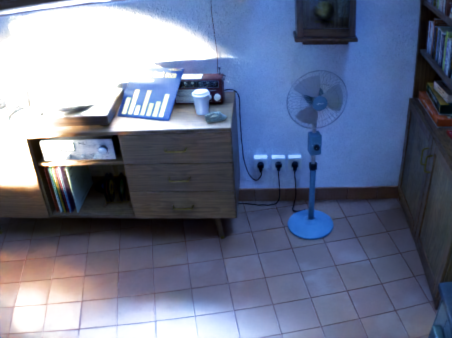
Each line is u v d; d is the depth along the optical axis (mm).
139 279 2658
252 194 3183
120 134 2494
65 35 2704
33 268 2769
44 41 2731
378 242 2766
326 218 2959
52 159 2660
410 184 2764
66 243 2957
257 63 2718
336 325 2280
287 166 3061
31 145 2600
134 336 2312
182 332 2321
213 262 2741
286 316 2362
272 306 2427
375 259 2648
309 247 2786
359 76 2705
